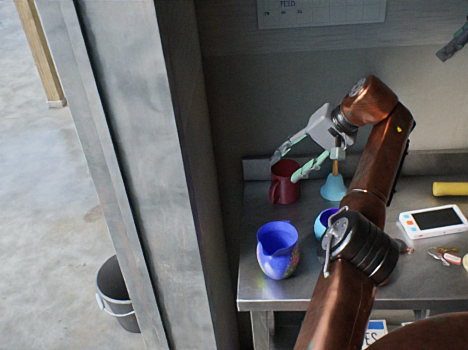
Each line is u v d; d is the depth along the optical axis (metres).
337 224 0.885
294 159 1.548
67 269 2.622
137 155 1.087
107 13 0.902
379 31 1.316
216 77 1.417
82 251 2.708
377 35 1.322
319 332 0.744
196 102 1.280
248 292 1.285
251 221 1.473
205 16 1.314
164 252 1.263
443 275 1.276
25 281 2.584
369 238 0.836
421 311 1.333
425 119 1.465
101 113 1.014
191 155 1.188
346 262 0.824
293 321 2.056
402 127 1.057
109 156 1.077
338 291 0.780
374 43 1.336
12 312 2.445
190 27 1.231
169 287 1.343
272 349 1.958
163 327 1.430
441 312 1.294
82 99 1.011
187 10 1.198
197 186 1.255
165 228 1.214
